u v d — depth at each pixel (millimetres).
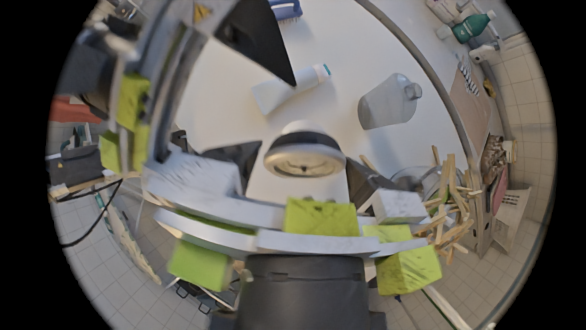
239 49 61
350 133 350
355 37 326
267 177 353
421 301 701
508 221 299
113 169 53
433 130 359
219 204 53
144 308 277
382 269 53
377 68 337
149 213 855
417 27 339
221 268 51
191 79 319
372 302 1069
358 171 112
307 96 339
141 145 66
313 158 108
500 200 376
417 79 342
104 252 282
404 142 358
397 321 684
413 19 335
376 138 354
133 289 312
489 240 495
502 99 331
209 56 315
